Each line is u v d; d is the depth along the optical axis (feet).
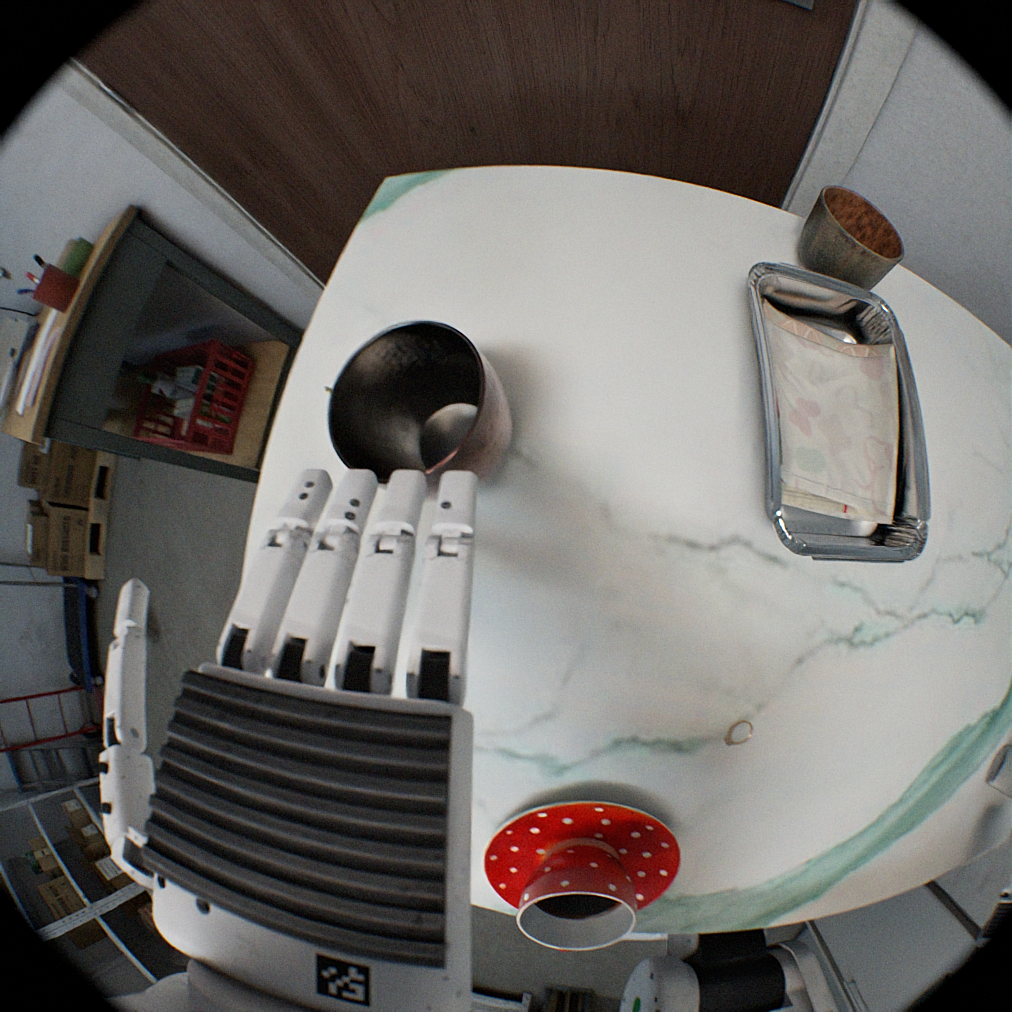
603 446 0.859
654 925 0.685
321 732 0.228
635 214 0.898
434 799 0.202
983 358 0.617
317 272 2.279
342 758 0.217
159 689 4.034
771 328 0.729
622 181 0.916
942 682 0.601
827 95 0.447
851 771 0.645
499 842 0.753
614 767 0.783
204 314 2.799
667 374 0.846
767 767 0.708
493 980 2.712
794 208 1.040
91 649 4.685
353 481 0.460
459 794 0.225
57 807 2.273
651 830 0.699
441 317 0.964
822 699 0.700
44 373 0.969
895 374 0.616
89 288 1.032
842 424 0.724
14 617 2.969
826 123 0.556
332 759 0.215
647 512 0.829
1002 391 0.588
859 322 0.698
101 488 4.823
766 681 0.739
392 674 0.319
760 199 1.112
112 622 4.447
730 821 0.705
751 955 0.612
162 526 4.184
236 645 0.296
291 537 0.390
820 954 1.391
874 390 0.671
